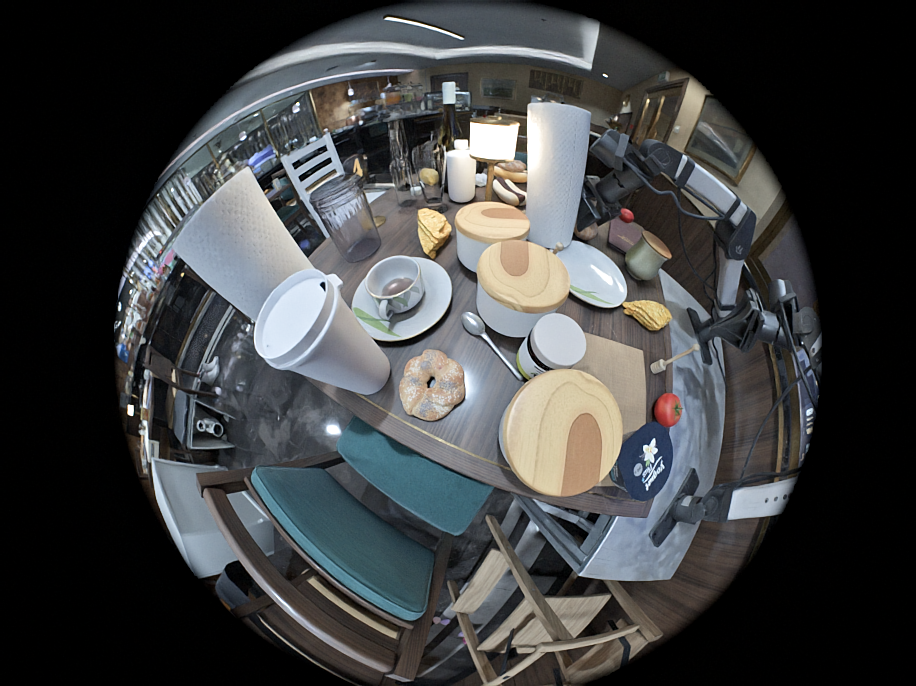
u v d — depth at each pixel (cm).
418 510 41.3
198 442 46.5
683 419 28.3
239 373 99.9
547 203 28.4
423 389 24.4
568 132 16.3
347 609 21.1
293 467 27.6
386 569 17.5
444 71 187.3
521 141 60.0
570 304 32.6
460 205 45.1
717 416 27.1
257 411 90.1
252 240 9.6
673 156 11.0
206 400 85.8
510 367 27.4
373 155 175.7
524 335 27.5
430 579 20.4
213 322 121.9
